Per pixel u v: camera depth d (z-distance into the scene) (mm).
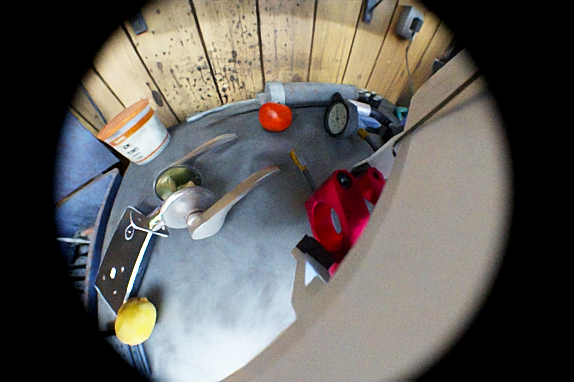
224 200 119
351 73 318
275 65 262
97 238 126
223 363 70
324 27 191
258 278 120
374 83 358
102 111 151
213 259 128
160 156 215
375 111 246
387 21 164
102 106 143
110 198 176
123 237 111
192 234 100
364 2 131
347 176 56
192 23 124
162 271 114
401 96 428
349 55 264
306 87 234
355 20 173
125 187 176
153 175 189
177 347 71
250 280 119
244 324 95
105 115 162
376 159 67
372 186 57
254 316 100
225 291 111
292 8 148
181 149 221
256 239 141
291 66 274
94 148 146
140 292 95
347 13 159
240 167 193
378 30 191
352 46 238
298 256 56
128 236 113
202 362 67
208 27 142
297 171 189
